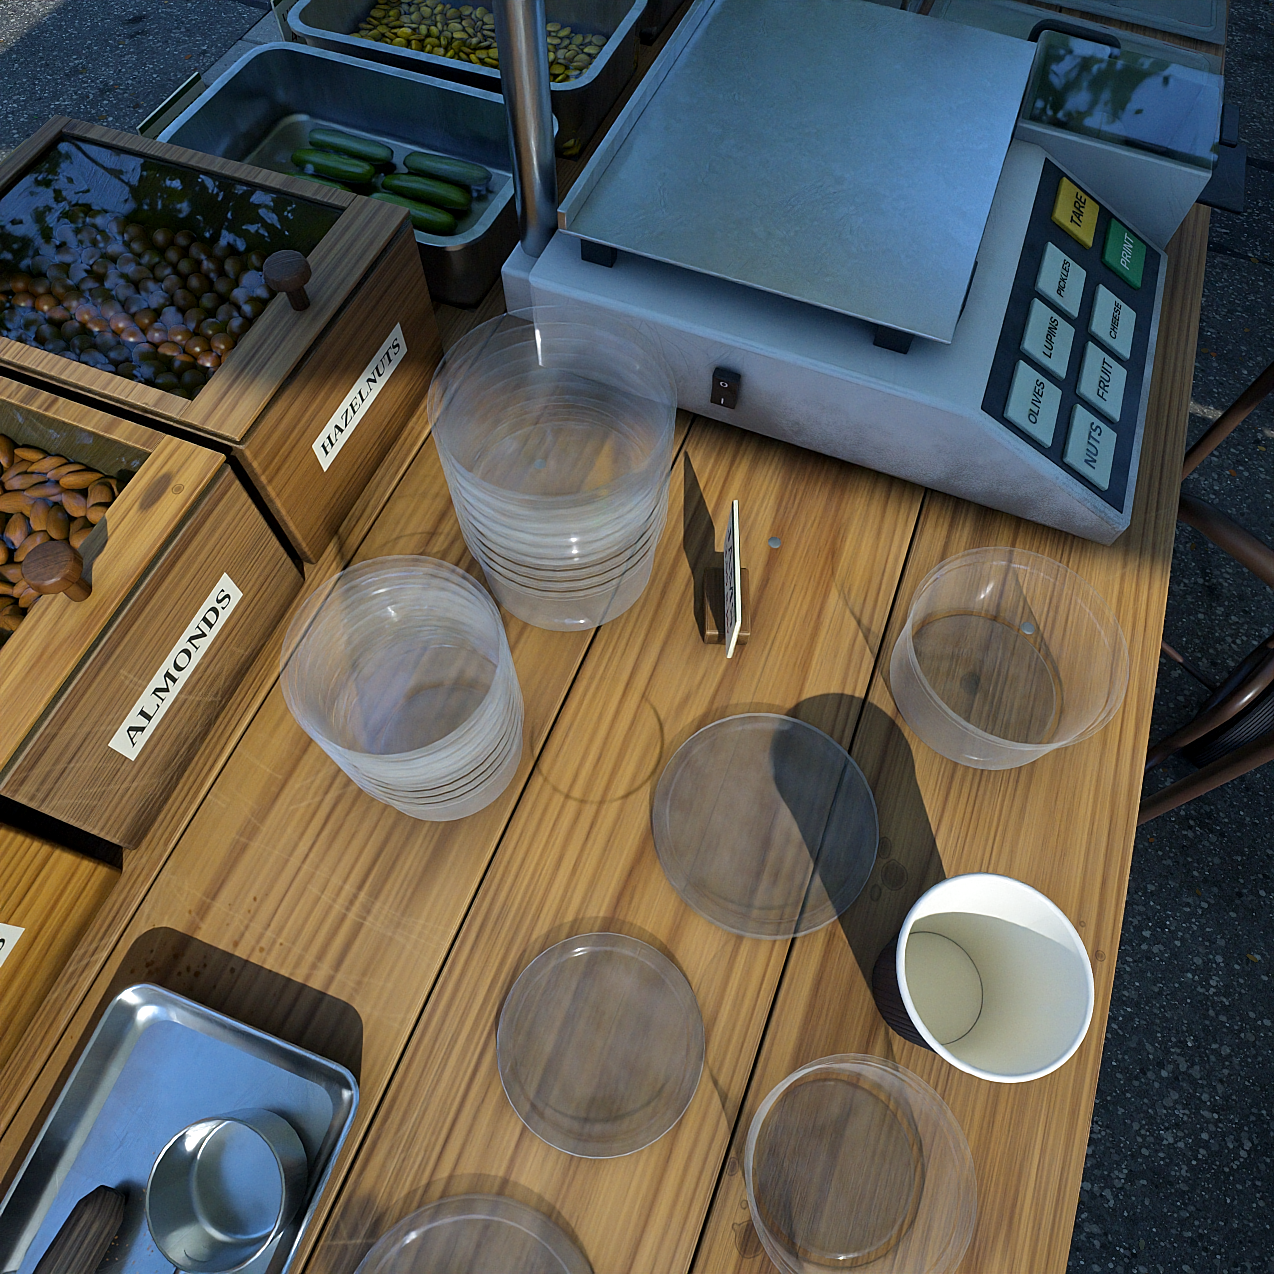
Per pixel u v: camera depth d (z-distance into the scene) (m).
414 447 0.566
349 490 0.532
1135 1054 1.184
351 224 0.481
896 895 0.444
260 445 0.434
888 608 0.517
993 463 0.497
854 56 0.583
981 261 0.524
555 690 0.492
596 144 0.703
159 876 0.444
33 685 0.357
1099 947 0.433
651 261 0.520
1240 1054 1.183
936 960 0.424
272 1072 0.401
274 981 0.422
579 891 0.443
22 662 0.362
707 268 0.490
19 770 0.353
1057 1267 0.373
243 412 0.422
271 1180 0.376
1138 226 0.596
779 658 0.502
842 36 0.593
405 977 0.424
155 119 0.625
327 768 0.470
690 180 0.523
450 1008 0.418
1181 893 1.281
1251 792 1.351
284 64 0.664
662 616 0.513
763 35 0.592
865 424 0.509
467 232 0.562
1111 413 0.518
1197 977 1.229
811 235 0.503
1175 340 0.616
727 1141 0.395
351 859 0.449
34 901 0.387
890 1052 0.411
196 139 0.627
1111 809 0.464
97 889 0.428
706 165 0.529
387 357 0.520
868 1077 0.406
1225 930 1.258
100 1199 0.362
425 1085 0.403
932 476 0.525
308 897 0.440
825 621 0.513
